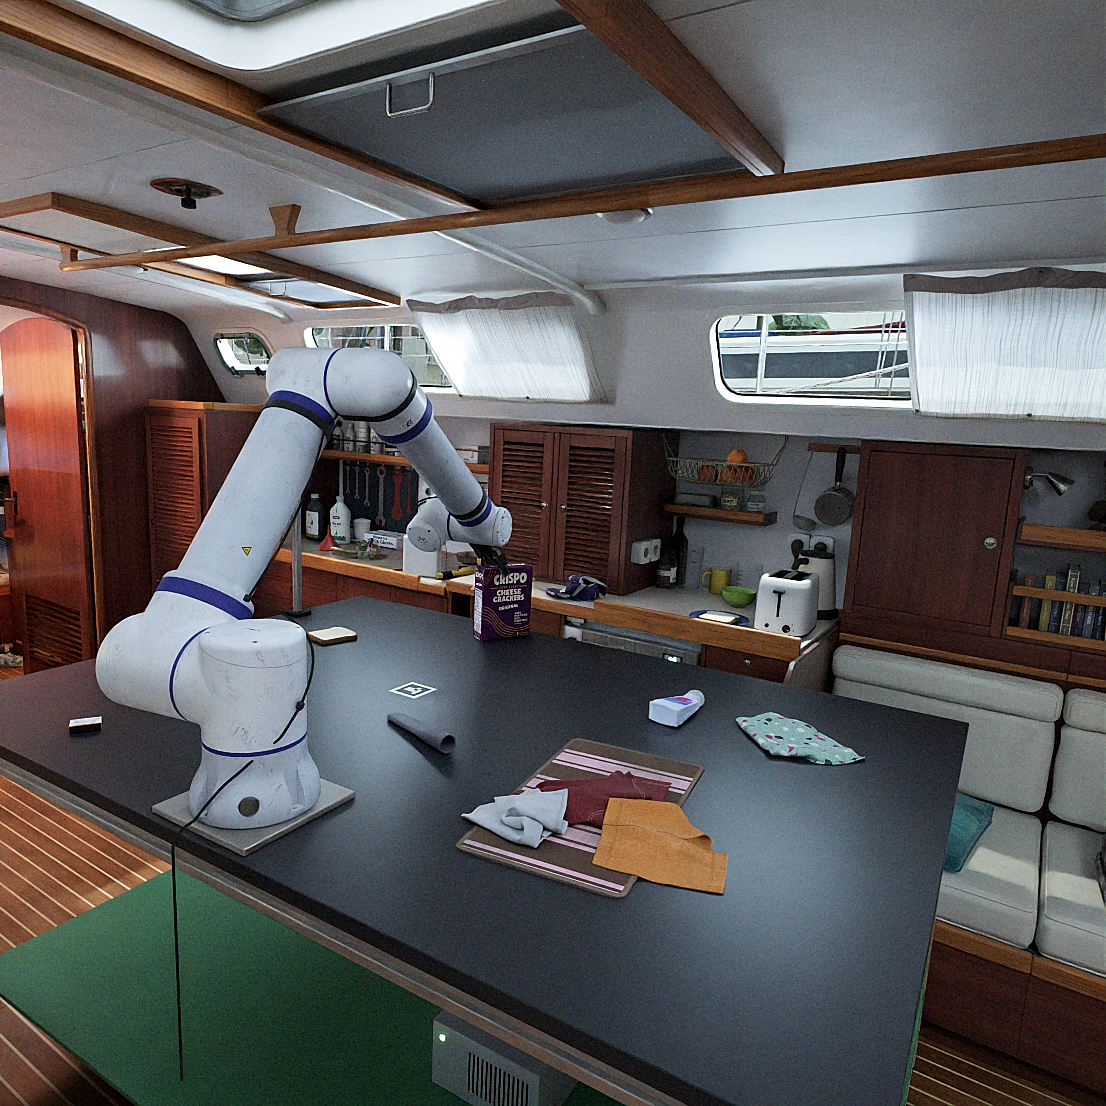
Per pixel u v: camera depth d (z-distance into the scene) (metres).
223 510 1.359
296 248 2.305
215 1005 1.708
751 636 2.366
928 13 0.896
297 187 1.723
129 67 1.065
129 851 2.679
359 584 3.378
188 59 1.117
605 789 1.343
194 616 1.266
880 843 1.250
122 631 1.268
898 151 1.294
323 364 1.477
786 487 2.912
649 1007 0.876
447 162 1.430
